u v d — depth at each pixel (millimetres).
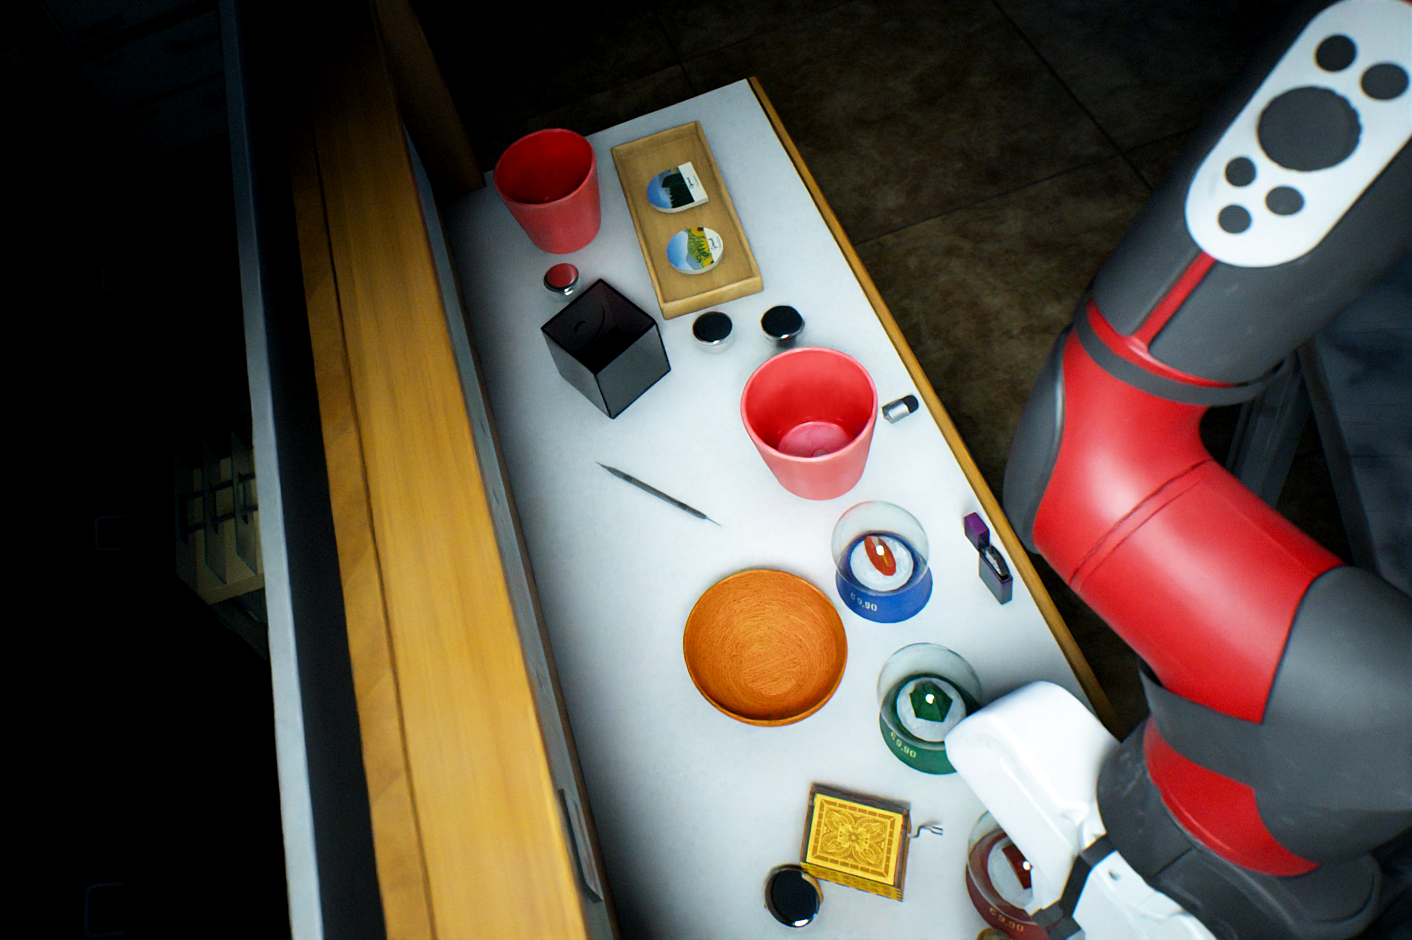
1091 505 545
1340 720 475
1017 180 2245
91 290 2839
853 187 2350
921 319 2126
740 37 2704
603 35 2849
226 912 1855
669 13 2826
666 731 967
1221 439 1842
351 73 802
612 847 926
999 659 925
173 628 2198
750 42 2685
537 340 1248
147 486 2425
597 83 2753
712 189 1296
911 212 2272
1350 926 528
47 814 2046
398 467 596
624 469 1125
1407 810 482
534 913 453
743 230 1255
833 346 1138
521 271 1312
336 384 641
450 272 1234
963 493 1014
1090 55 2374
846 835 848
